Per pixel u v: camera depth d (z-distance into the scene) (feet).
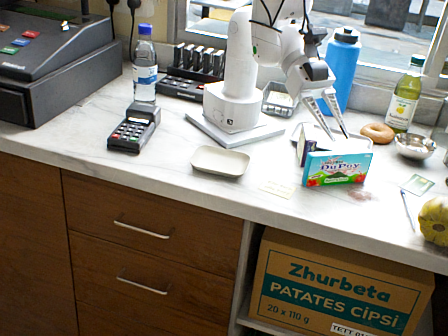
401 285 3.350
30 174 3.669
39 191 3.733
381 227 2.965
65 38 3.823
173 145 3.591
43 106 3.604
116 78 4.600
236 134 3.733
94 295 4.182
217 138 3.682
